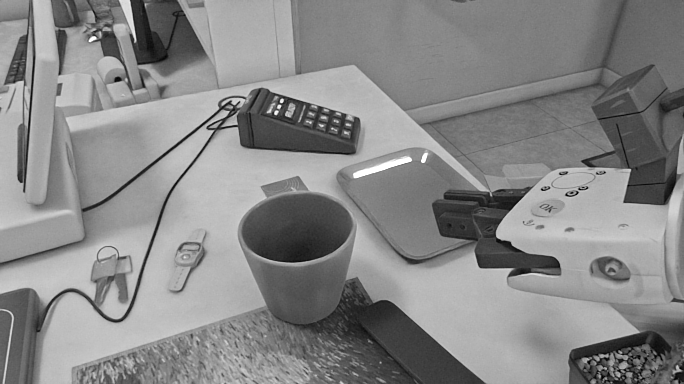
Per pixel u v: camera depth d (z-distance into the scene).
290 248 0.554
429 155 0.730
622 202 0.312
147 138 0.796
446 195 0.424
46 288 0.557
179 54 1.452
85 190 0.693
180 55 1.446
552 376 0.469
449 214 0.406
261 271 0.464
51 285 0.560
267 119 0.734
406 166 0.723
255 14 0.878
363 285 0.556
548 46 2.660
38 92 0.512
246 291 0.551
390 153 0.728
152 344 0.498
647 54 2.636
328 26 2.133
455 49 2.445
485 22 2.425
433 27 2.331
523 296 0.542
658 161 0.284
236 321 0.518
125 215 0.652
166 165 0.738
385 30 2.246
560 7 2.549
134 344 0.500
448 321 0.518
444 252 0.595
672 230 0.279
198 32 1.052
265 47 0.917
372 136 0.794
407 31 2.291
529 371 0.473
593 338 0.500
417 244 0.600
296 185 0.696
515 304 0.534
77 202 0.632
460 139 2.490
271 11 0.885
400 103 2.497
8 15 1.683
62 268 0.580
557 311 0.526
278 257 0.550
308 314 0.500
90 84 1.037
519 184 1.837
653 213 0.294
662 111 0.284
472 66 2.541
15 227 0.564
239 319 0.520
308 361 0.481
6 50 1.486
